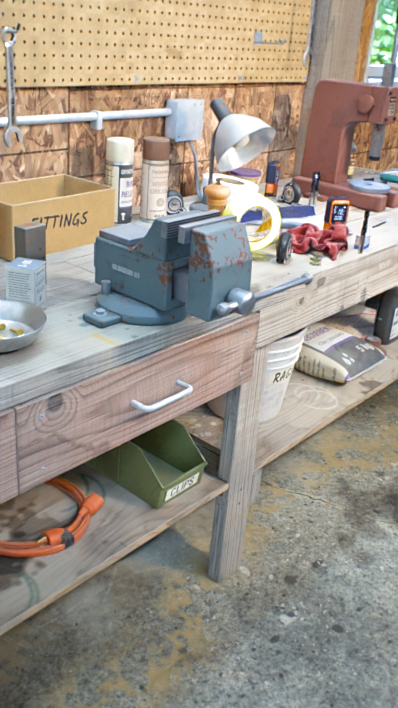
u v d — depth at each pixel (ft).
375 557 6.134
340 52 7.527
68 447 3.598
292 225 5.875
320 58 7.354
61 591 4.212
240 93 6.838
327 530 6.421
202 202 6.210
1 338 3.282
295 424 6.148
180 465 5.354
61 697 4.653
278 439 5.906
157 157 5.562
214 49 6.253
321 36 7.280
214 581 5.734
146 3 5.518
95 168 5.795
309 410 6.389
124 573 5.742
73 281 4.428
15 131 4.721
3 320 3.694
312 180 6.568
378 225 6.223
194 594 5.588
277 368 5.839
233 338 4.406
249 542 6.197
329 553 6.140
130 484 5.076
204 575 5.788
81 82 5.308
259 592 5.658
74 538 4.523
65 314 3.943
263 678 4.909
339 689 4.868
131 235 3.942
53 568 4.355
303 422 6.188
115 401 3.756
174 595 5.562
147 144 5.543
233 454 5.199
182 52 5.977
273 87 7.190
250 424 5.236
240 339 4.470
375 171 8.687
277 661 5.050
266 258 5.137
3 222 4.617
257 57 6.723
